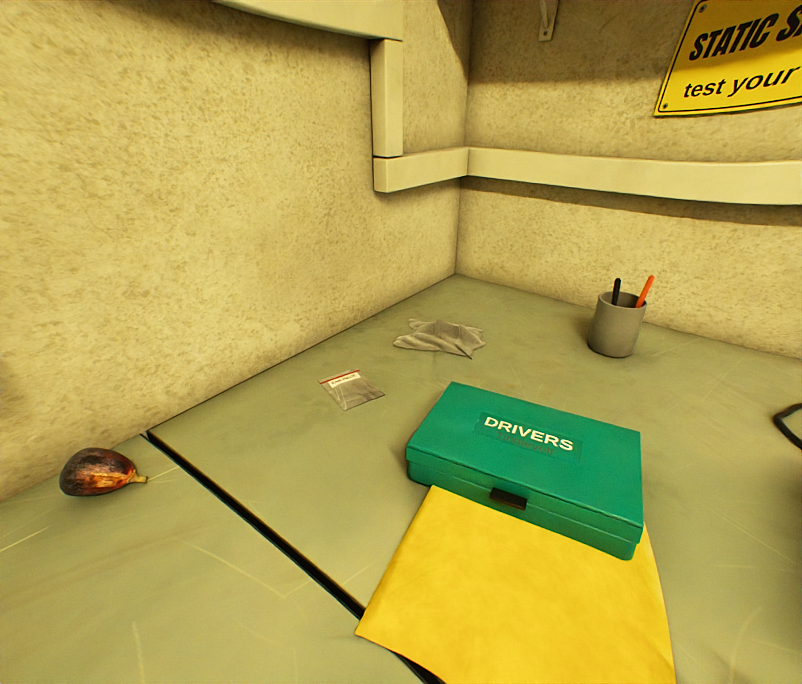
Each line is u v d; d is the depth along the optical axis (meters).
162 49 0.437
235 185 0.525
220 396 0.582
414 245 0.853
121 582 0.373
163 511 0.426
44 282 0.416
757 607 0.375
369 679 0.312
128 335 0.479
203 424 0.533
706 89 0.651
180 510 0.427
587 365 0.669
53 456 0.466
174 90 0.451
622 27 0.684
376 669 0.317
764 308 0.704
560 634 0.337
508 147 0.841
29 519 0.431
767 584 0.391
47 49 0.389
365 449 0.499
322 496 0.441
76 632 0.351
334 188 0.648
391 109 0.652
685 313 0.766
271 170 0.557
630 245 0.777
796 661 0.353
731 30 0.627
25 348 0.422
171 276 0.496
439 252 0.935
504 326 0.778
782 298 0.689
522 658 0.323
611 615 0.351
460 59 0.803
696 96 0.658
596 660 0.327
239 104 0.503
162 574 0.375
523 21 0.755
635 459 0.430
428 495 0.433
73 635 0.349
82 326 0.445
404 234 0.817
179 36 0.446
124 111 0.425
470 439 0.445
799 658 0.355
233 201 0.528
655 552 0.400
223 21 0.472
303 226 0.622
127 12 0.417
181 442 0.506
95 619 0.355
